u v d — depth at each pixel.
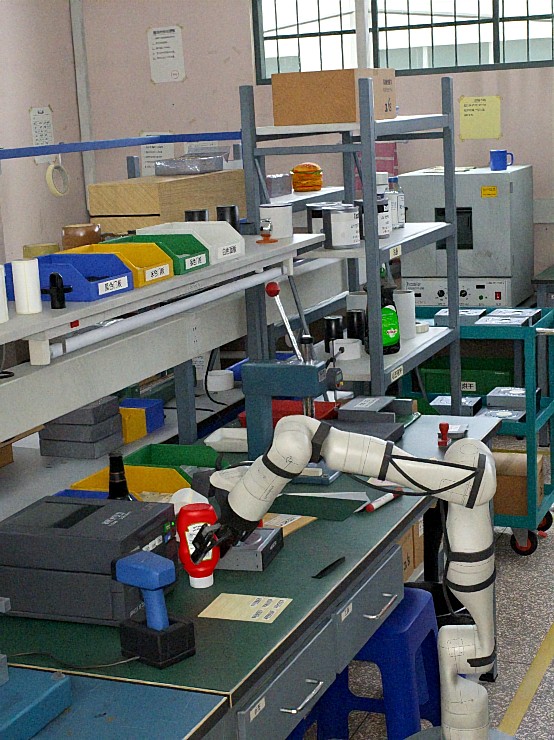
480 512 2.363
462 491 2.259
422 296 6.342
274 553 2.604
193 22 7.200
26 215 7.106
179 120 7.353
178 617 2.169
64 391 2.966
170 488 2.987
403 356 4.050
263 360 3.211
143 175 7.511
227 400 4.078
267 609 2.341
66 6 7.416
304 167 4.850
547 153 6.600
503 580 4.504
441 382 6.521
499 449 6.155
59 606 2.318
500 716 3.523
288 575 2.504
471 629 2.506
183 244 3.087
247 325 3.827
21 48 7.021
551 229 6.670
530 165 6.487
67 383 2.977
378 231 4.022
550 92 6.533
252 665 2.110
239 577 2.509
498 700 3.617
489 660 2.481
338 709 3.423
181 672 2.099
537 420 4.606
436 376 6.525
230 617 2.313
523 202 6.355
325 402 3.780
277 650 2.185
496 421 3.588
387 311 4.057
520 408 4.788
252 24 7.102
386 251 3.786
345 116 3.735
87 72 7.509
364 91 3.604
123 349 3.207
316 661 2.390
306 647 2.343
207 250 3.063
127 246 2.931
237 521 2.360
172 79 7.316
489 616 2.443
